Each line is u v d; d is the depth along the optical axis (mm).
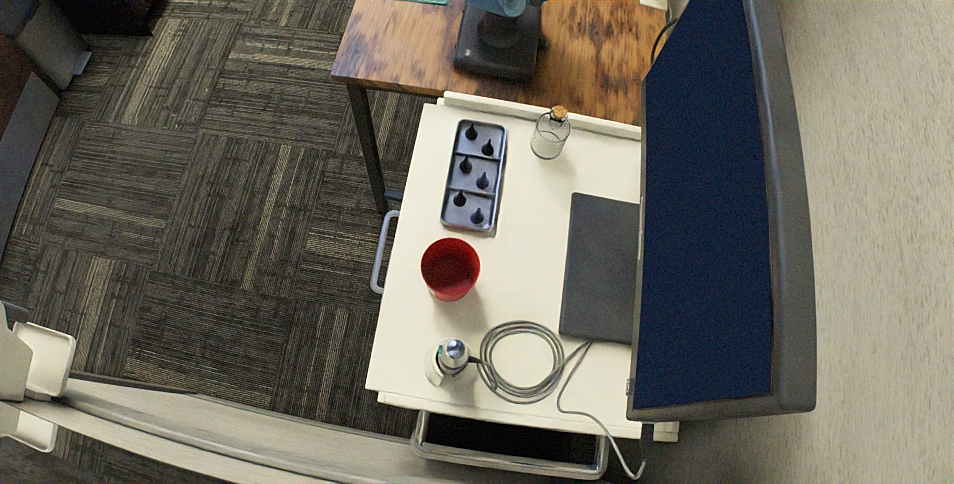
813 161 541
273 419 1272
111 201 1624
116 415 526
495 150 786
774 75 352
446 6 1023
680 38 532
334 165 1706
